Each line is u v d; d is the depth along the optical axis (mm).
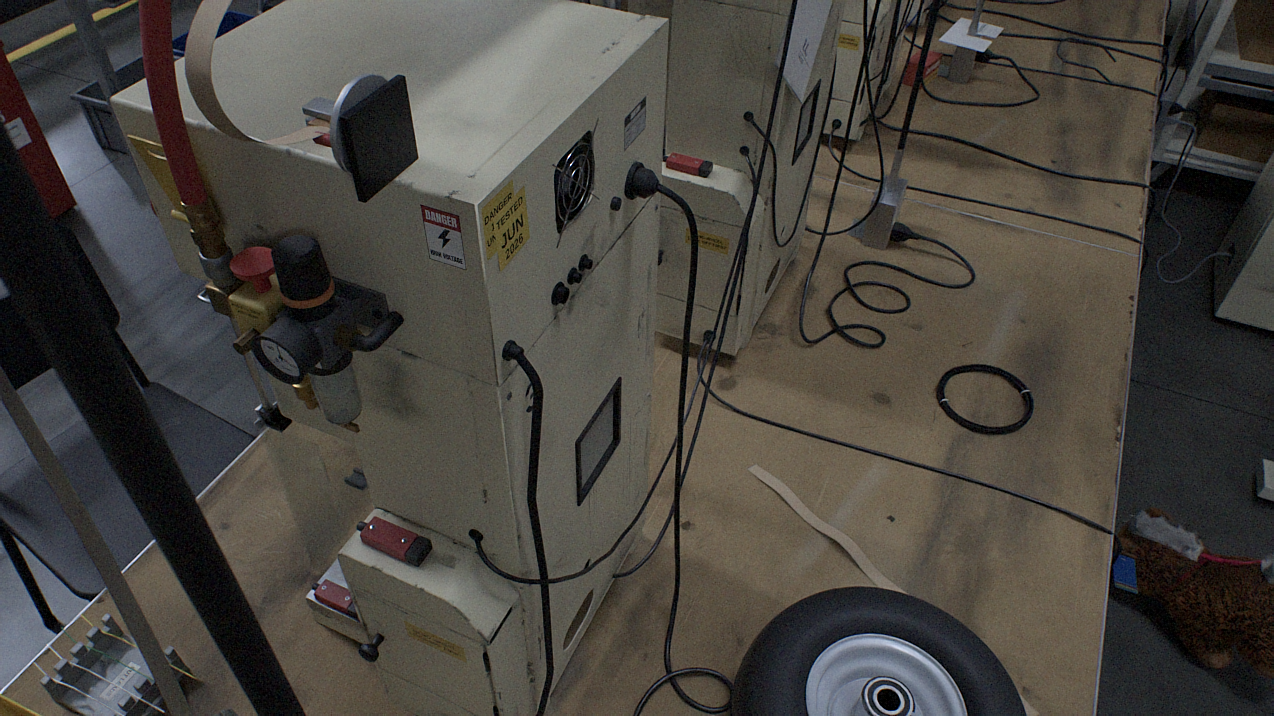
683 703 1127
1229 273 2763
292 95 682
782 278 1729
